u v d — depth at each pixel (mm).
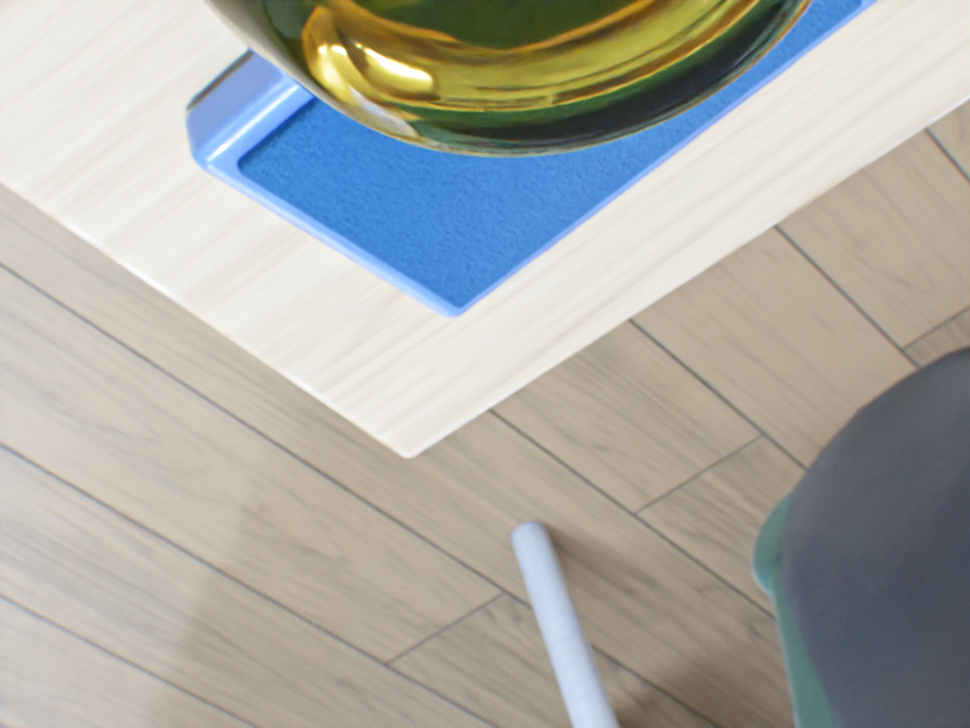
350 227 350
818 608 72
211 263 370
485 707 1950
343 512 1703
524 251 363
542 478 1728
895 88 376
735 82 346
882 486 73
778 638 1976
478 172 348
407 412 410
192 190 357
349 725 1923
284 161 337
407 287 367
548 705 1971
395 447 416
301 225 352
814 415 1748
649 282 398
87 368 1524
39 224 1416
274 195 345
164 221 361
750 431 1744
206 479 1638
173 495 1643
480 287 367
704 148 377
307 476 1662
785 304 1641
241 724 1885
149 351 1525
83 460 1592
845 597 71
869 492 73
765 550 80
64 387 1532
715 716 2051
